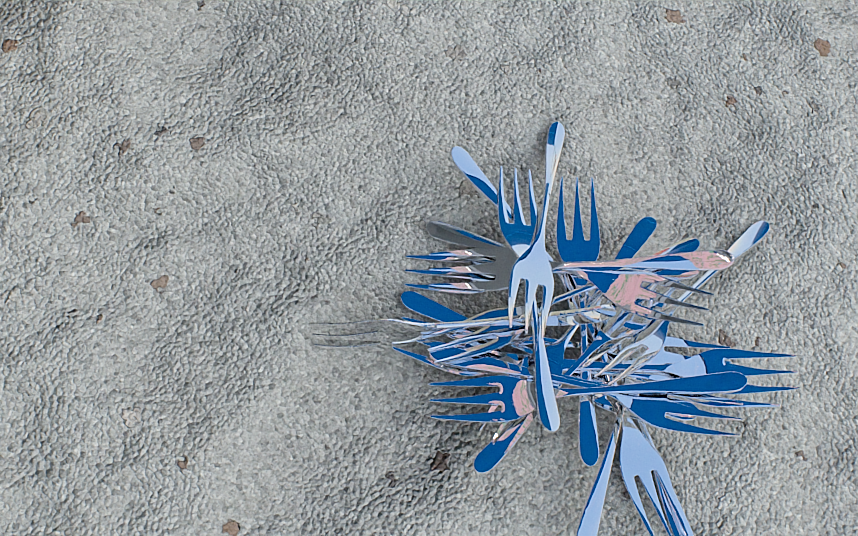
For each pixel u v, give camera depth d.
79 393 0.435
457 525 0.433
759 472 0.459
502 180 0.482
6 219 0.462
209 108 0.498
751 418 0.469
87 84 0.494
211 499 0.424
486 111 0.517
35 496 0.416
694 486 0.453
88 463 0.424
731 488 0.455
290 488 0.430
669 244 0.500
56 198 0.469
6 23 0.502
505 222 0.470
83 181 0.474
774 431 0.468
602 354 0.453
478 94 0.521
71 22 0.507
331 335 0.448
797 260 0.506
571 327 0.455
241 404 0.442
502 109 0.519
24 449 0.423
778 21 0.565
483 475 0.443
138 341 0.447
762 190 0.520
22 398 0.431
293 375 0.450
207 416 0.438
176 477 0.426
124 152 0.483
